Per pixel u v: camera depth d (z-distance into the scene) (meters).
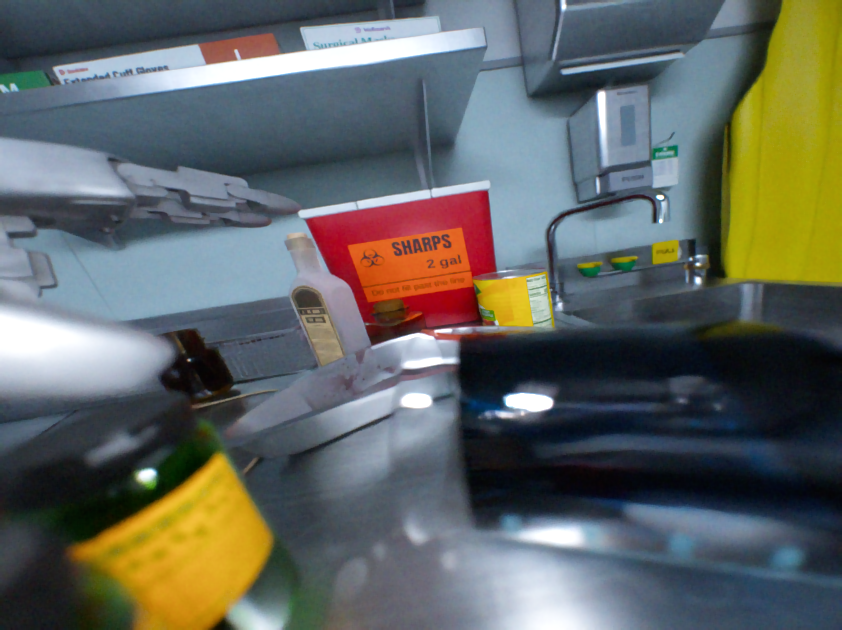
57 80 0.323
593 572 0.075
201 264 0.558
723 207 0.518
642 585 0.071
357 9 0.455
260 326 0.508
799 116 0.482
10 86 0.311
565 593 0.071
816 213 0.517
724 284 0.477
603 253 0.563
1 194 0.103
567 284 0.576
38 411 0.266
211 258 0.556
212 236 0.545
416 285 0.351
